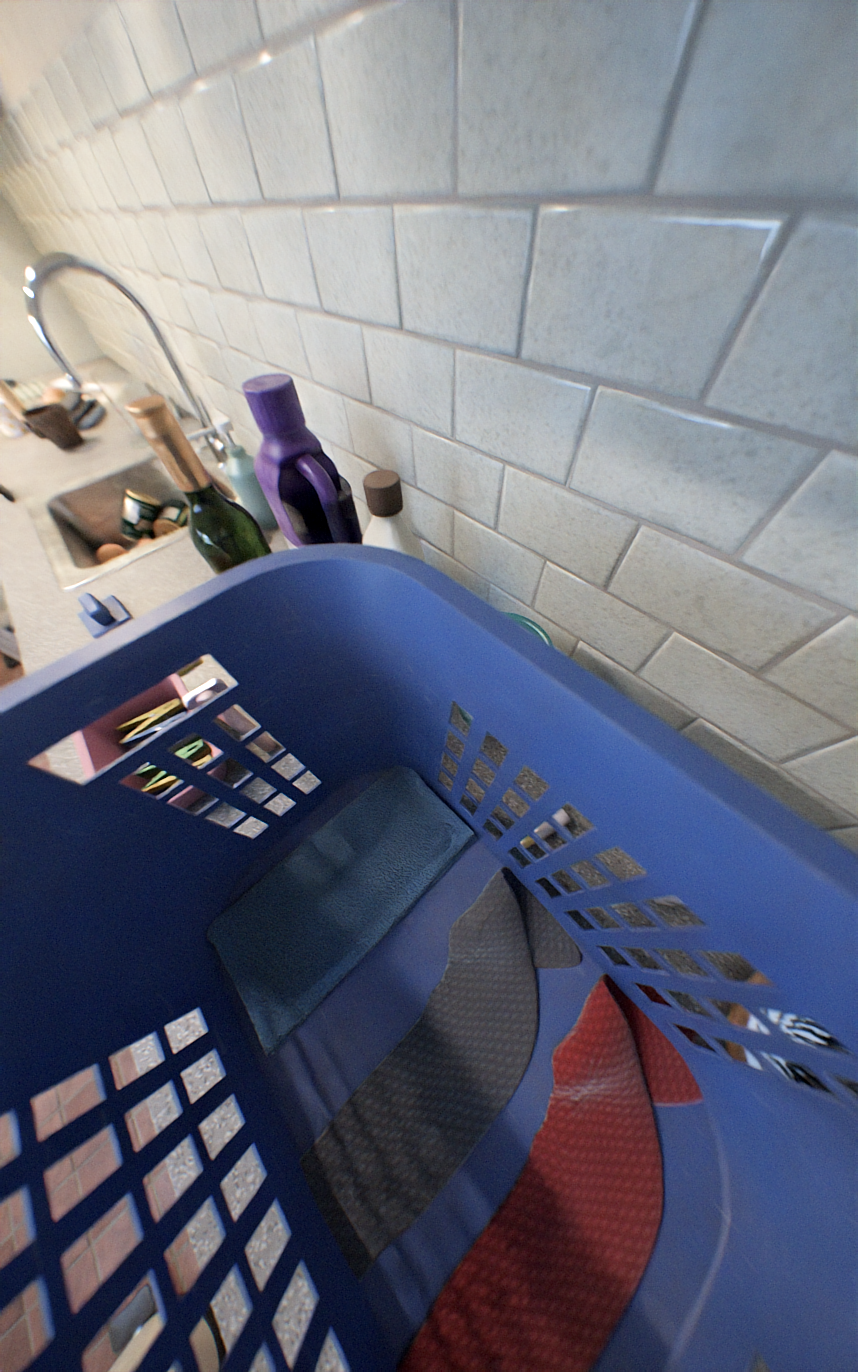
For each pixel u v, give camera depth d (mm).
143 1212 170
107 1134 852
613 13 146
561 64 165
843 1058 143
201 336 668
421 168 236
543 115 180
